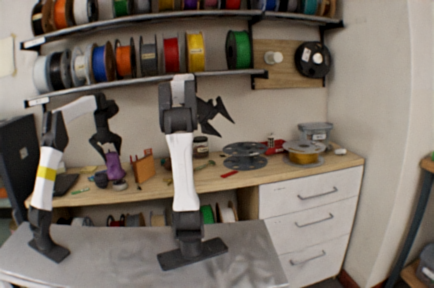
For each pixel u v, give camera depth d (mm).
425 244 1171
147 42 1112
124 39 1082
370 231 1088
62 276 544
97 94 864
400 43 778
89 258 637
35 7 765
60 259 600
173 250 685
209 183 961
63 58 870
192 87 607
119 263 631
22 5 869
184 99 605
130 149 1239
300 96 1360
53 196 859
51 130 673
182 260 643
